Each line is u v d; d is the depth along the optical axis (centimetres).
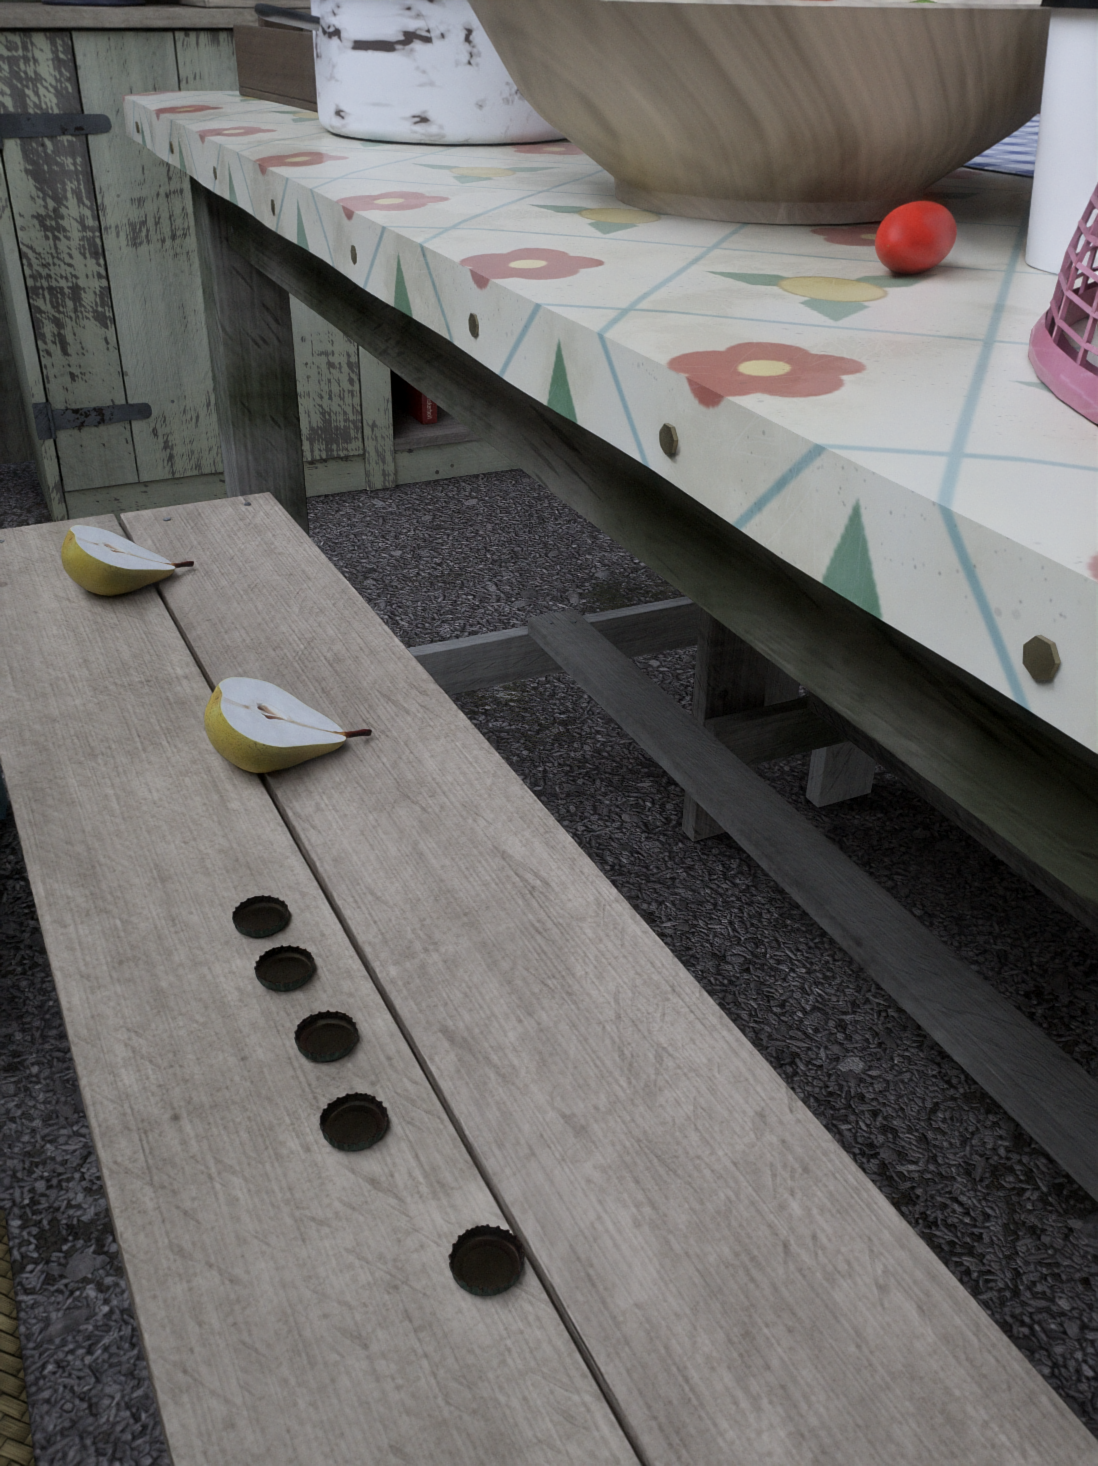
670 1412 43.9
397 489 251.8
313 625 96.2
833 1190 52.1
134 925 65.7
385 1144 53.7
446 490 251.7
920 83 50.8
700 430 36.9
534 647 153.9
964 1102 116.4
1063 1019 125.9
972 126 54.2
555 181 70.0
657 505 52.5
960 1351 46.0
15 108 196.6
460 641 150.6
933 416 33.0
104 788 76.7
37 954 131.8
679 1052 58.6
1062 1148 84.3
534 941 65.2
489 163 76.4
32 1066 118.4
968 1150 111.6
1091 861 34.5
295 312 228.7
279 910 66.8
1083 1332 96.7
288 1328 46.4
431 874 69.9
